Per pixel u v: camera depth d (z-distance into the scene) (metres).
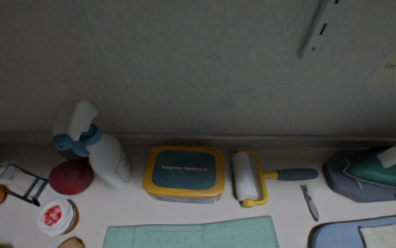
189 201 0.334
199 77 0.282
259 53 0.247
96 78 0.277
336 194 0.368
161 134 0.404
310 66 0.263
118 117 0.360
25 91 0.290
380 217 0.335
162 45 0.236
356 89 0.298
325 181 0.387
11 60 0.236
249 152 0.401
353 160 0.396
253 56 0.251
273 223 0.324
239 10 0.200
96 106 0.332
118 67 0.262
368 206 0.351
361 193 0.345
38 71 0.258
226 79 0.286
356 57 0.245
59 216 0.275
